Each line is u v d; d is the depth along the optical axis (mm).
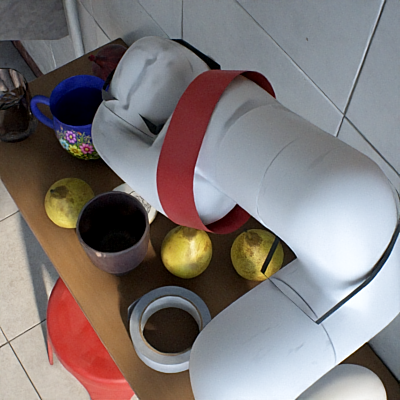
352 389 618
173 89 563
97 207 929
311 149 435
